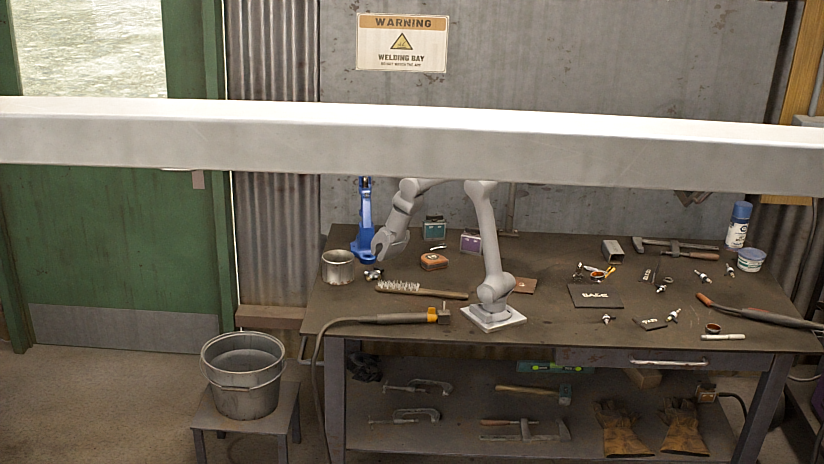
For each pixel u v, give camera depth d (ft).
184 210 11.256
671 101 9.843
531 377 10.845
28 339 12.411
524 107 9.994
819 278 10.507
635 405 10.304
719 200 10.432
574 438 9.708
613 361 8.428
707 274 9.521
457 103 10.018
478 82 9.876
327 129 1.737
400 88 9.965
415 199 8.481
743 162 1.719
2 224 11.448
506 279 8.339
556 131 1.715
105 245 11.593
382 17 9.557
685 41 9.478
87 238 11.555
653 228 10.676
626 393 10.537
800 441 10.814
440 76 9.866
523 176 1.764
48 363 12.139
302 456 10.484
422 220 10.150
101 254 11.669
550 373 10.933
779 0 9.547
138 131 1.760
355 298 8.866
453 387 10.618
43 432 10.684
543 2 9.367
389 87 9.967
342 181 10.597
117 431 10.785
